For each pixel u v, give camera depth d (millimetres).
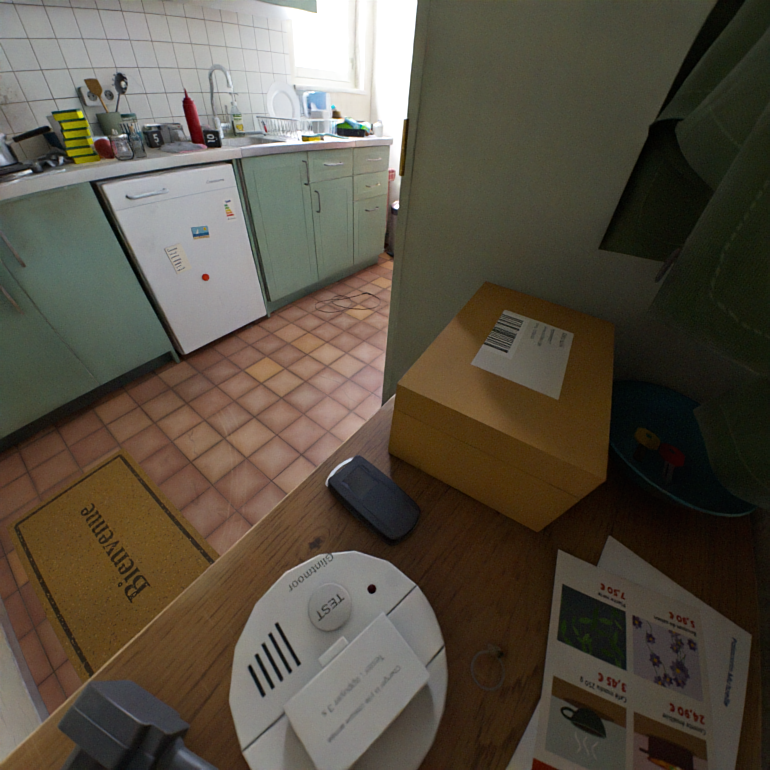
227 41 1394
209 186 1242
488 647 166
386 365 620
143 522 997
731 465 148
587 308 334
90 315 1138
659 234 232
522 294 304
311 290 2157
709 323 130
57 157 931
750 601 189
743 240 110
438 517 225
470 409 188
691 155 128
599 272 307
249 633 148
